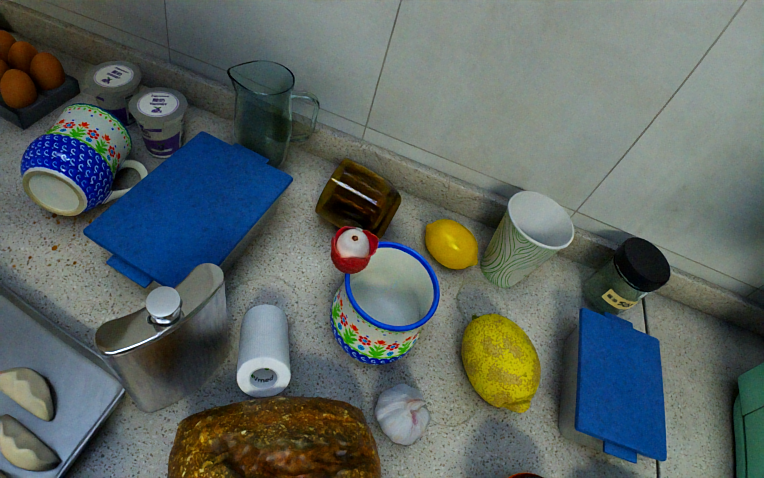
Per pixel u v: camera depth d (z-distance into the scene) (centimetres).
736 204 47.5
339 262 36.1
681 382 49.6
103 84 50.3
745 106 40.2
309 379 40.6
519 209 51.7
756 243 49.9
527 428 42.1
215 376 38.6
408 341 39.3
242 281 45.7
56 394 33.5
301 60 53.3
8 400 31.8
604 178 51.2
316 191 56.6
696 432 45.3
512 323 42.4
